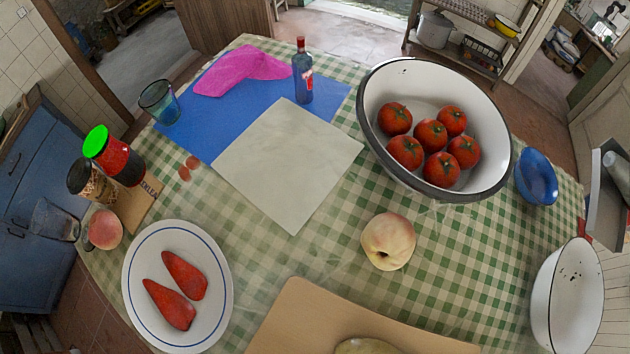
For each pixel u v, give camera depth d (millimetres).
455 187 385
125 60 1989
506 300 278
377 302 304
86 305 802
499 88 1638
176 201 382
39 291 582
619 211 175
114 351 698
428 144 385
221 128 456
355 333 266
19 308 400
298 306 287
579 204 348
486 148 380
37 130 538
